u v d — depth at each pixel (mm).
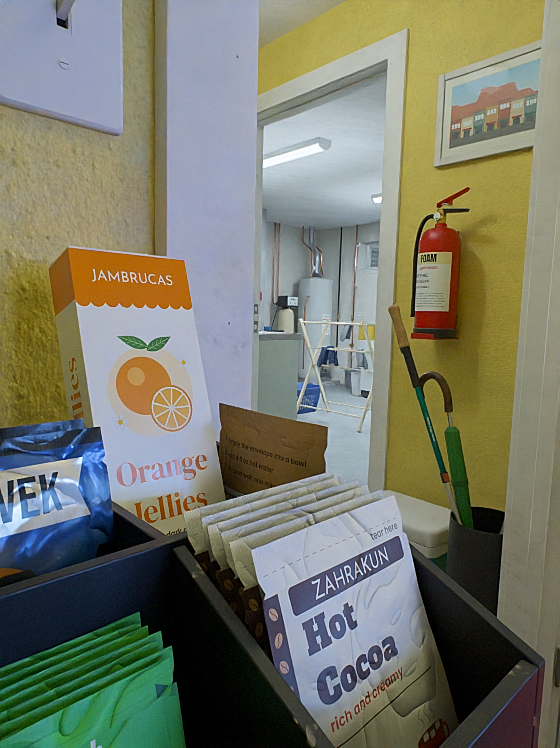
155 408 289
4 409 320
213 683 183
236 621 177
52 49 314
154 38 363
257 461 303
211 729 185
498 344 1768
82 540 219
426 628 227
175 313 313
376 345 2124
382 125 3546
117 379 278
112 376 277
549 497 1132
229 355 416
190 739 197
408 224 2001
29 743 139
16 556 199
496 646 210
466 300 1844
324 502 226
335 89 2283
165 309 308
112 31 337
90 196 344
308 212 6590
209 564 206
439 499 1969
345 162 4417
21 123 311
